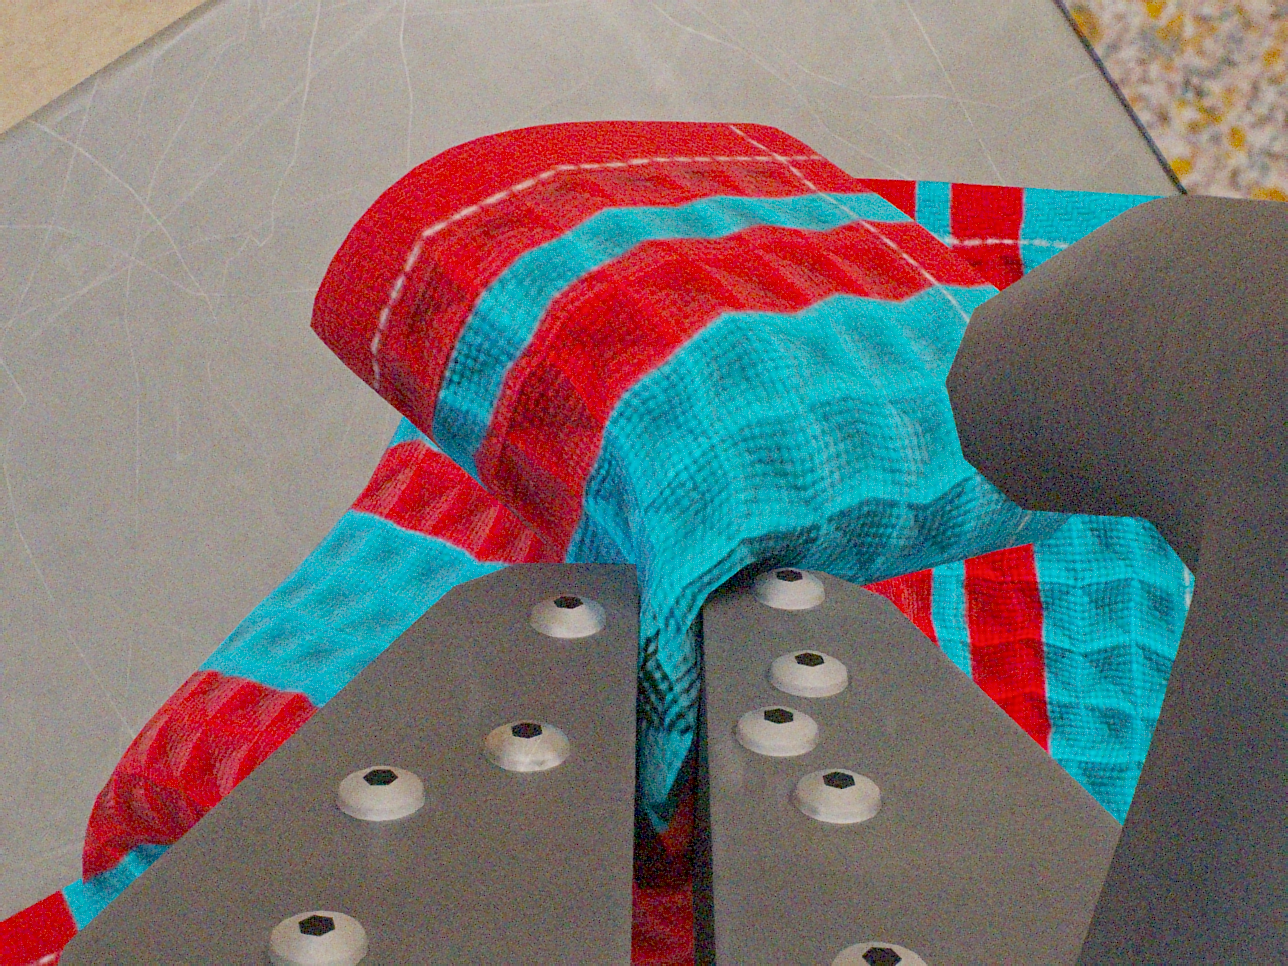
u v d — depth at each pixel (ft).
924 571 0.970
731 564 0.591
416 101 0.991
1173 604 0.987
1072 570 0.986
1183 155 0.997
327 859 0.475
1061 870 0.480
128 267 0.984
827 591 0.606
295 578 0.922
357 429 0.985
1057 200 0.986
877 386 0.631
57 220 0.983
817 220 0.689
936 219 0.970
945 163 0.999
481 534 0.886
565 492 0.626
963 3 1.002
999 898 0.469
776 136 0.742
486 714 0.536
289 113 0.989
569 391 0.610
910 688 0.555
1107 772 0.983
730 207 0.673
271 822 0.489
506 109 0.993
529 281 0.621
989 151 1.000
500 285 0.623
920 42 1.001
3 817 0.973
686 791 0.592
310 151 0.989
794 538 0.608
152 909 0.456
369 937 0.449
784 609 0.594
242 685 0.859
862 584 0.650
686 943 0.651
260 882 0.467
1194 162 0.997
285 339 0.985
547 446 0.622
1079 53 1.004
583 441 0.611
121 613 0.978
